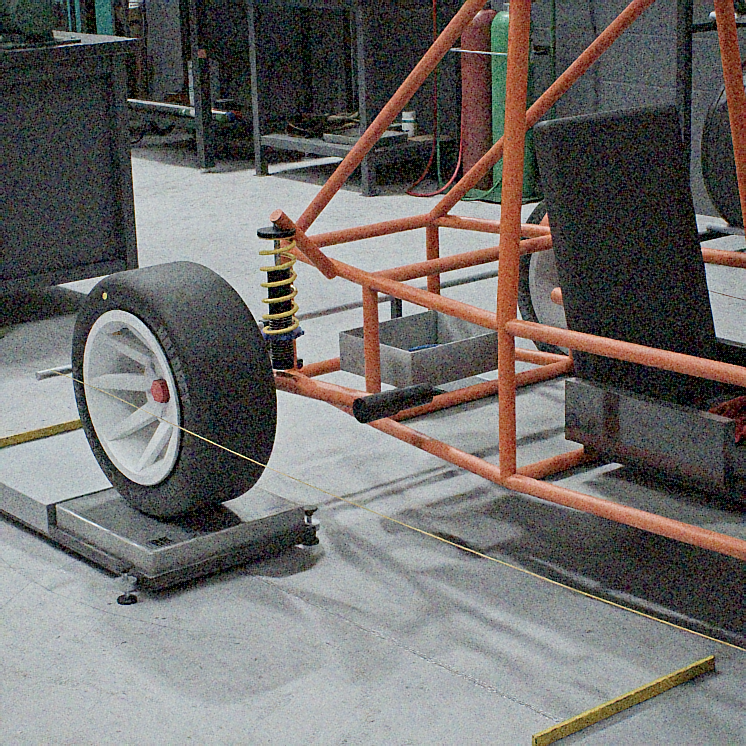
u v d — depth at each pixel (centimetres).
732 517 315.7
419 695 307.3
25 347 542.8
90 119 565.8
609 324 339.6
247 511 368.1
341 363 403.2
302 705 305.1
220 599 350.6
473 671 315.8
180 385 343.2
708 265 621.4
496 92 738.4
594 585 351.4
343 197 771.0
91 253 575.6
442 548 373.0
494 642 327.2
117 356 371.8
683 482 322.4
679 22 604.8
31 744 294.3
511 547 372.3
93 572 366.2
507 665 317.7
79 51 550.0
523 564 363.1
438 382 389.3
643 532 378.1
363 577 359.1
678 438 317.1
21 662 325.2
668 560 362.6
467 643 327.2
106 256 579.5
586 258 336.6
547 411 380.1
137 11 961.6
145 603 349.8
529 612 339.8
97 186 572.2
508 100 319.2
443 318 418.4
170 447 356.3
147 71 941.5
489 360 398.1
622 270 342.4
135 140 955.3
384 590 352.4
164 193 794.9
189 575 352.9
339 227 707.3
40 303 598.1
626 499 326.4
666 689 282.6
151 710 305.0
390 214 730.2
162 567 350.1
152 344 348.5
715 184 613.3
